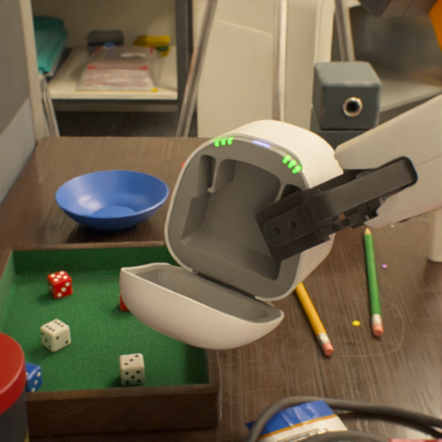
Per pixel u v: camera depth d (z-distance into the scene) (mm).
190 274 483
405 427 497
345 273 668
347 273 668
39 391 518
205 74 1797
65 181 843
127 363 519
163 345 564
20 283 641
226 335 403
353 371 547
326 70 817
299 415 474
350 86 780
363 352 567
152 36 3259
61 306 610
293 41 1549
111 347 562
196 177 464
